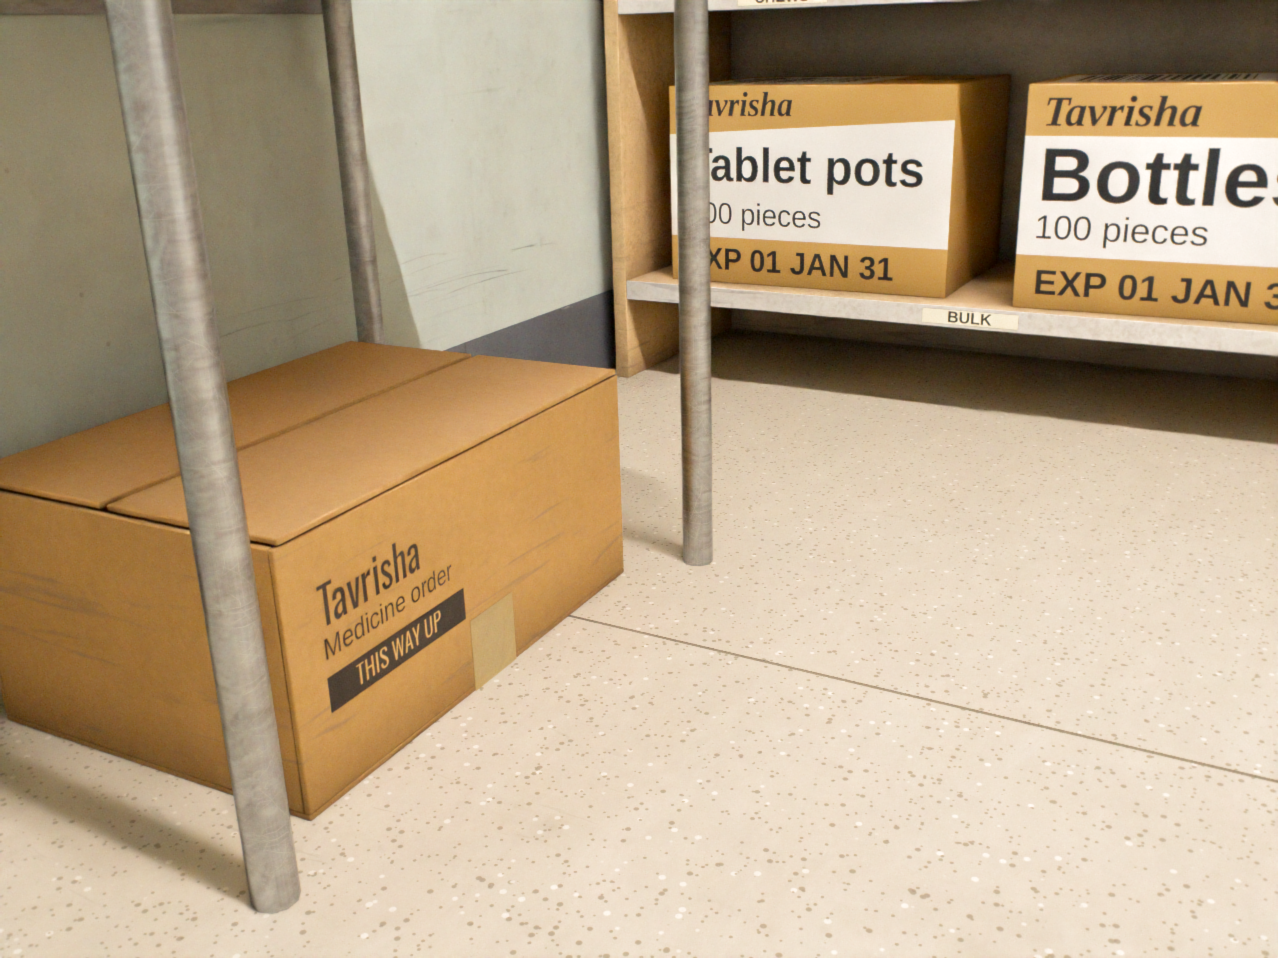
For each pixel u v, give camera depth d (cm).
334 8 97.9
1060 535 101.0
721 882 61.0
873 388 143.5
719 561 97.9
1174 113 114.8
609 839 64.5
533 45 131.0
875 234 133.6
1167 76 127.4
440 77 118.7
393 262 116.7
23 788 70.5
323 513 64.5
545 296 139.9
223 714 56.4
